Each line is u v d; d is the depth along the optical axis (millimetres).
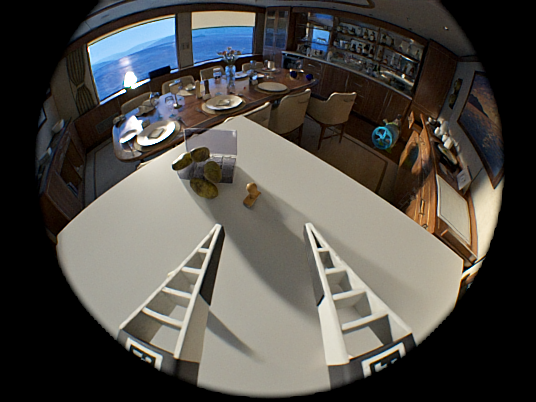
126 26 1418
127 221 414
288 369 165
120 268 292
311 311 297
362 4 1365
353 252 417
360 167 2016
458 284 202
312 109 1973
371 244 432
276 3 2562
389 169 2032
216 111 1252
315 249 83
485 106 424
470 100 710
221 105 1317
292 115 1570
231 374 142
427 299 233
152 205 480
